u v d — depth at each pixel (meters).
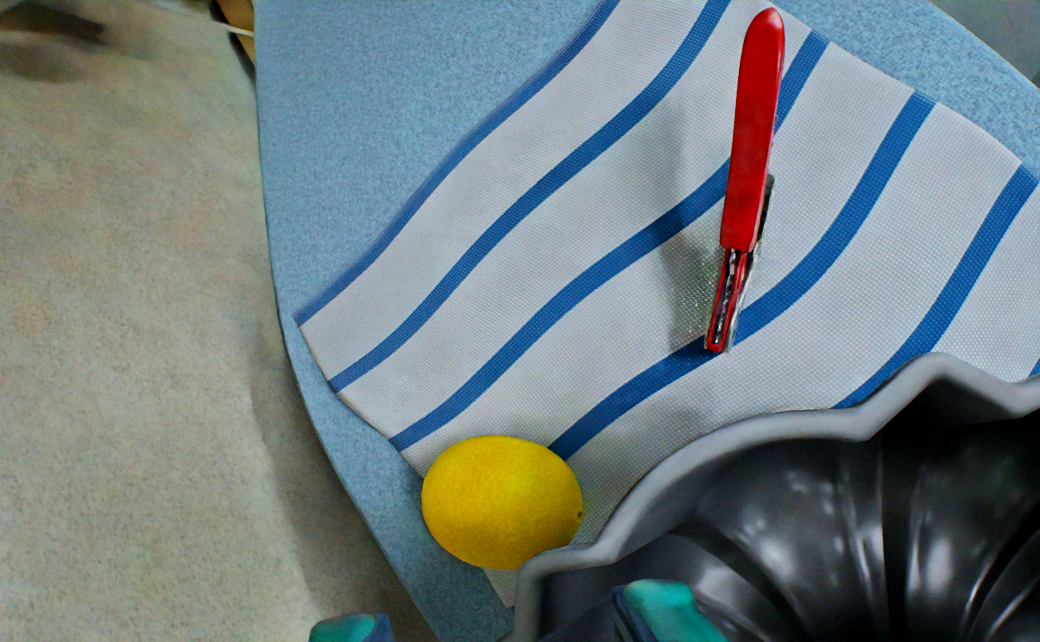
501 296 0.252
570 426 0.231
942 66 0.173
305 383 0.308
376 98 0.305
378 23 0.313
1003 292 0.158
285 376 0.579
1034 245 0.152
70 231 0.456
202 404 0.459
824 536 0.172
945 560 0.150
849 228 0.187
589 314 0.232
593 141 0.236
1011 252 0.157
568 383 0.233
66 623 0.241
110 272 0.470
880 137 0.183
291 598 0.385
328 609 0.403
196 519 0.372
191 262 0.583
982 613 0.138
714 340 0.199
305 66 0.342
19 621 0.218
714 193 0.212
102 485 0.327
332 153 0.317
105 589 0.277
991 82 0.163
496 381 0.248
